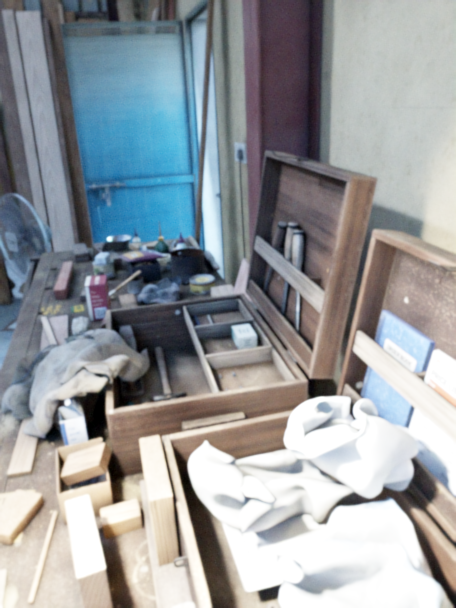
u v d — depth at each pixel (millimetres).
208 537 922
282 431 1069
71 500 897
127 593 849
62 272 2367
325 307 1070
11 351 1721
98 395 1432
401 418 925
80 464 1028
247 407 1118
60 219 5710
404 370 873
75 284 2336
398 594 639
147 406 1065
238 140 2601
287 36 1566
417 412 886
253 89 1576
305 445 776
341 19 1397
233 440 1045
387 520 770
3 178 5602
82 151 3720
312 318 1251
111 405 1075
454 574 720
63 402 1180
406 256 948
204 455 933
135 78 3618
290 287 1402
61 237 5751
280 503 931
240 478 845
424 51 1070
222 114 2860
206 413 1100
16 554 935
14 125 5432
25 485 1105
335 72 1472
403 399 922
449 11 982
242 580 834
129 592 850
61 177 5622
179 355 1611
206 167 3962
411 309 930
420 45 1080
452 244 1063
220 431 1029
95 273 2381
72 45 3467
